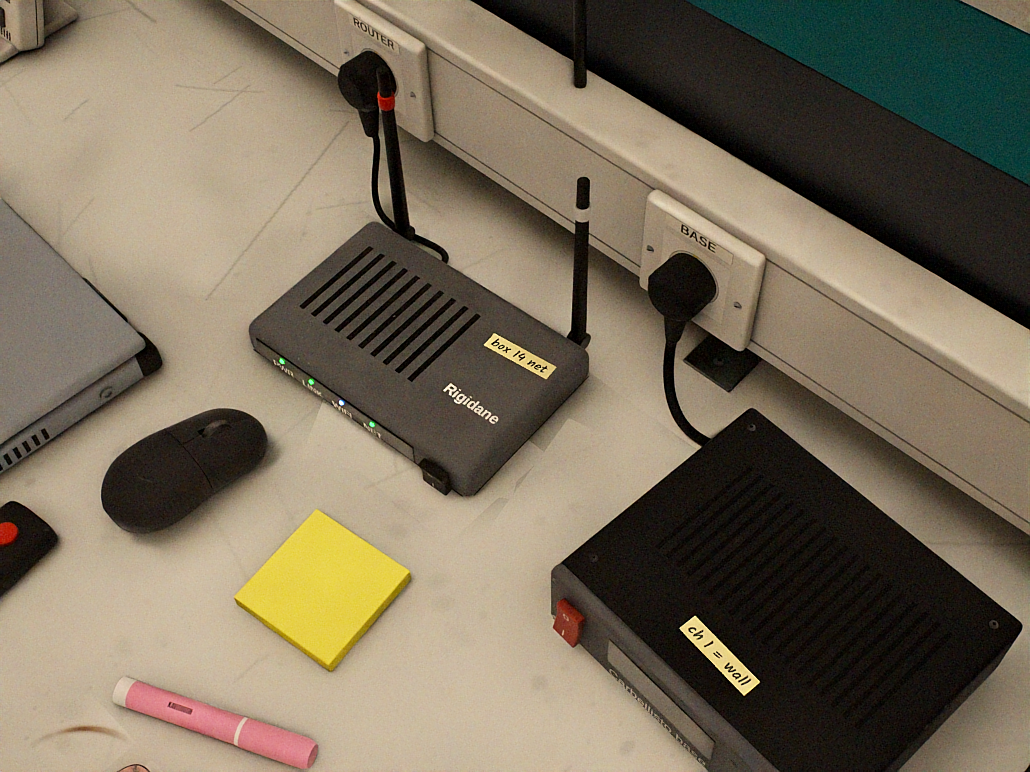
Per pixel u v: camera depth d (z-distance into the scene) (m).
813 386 0.800
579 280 0.830
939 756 0.732
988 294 0.724
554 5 0.837
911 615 0.715
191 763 0.738
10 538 0.804
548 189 0.875
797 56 0.716
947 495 0.831
